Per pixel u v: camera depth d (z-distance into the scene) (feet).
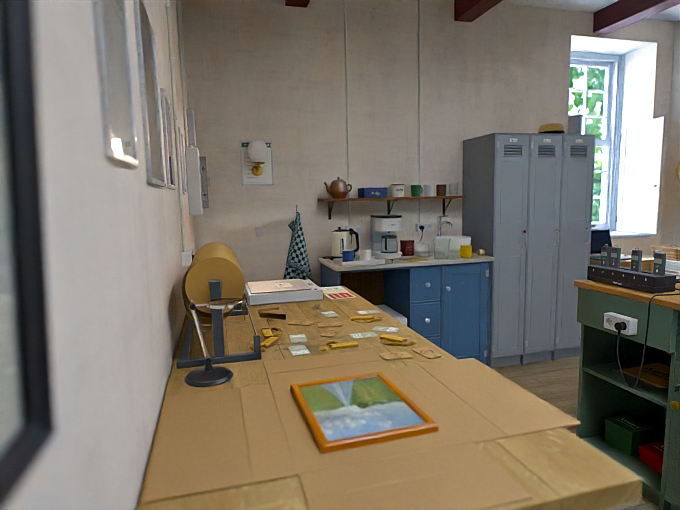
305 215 11.419
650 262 12.081
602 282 7.042
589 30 12.944
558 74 12.847
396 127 11.772
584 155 11.615
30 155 1.014
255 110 10.801
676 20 13.585
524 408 3.258
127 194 2.677
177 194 6.402
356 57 11.283
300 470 2.577
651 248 13.770
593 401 7.612
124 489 2.154
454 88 12.067
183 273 6.658
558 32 12.688
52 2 1.527
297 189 11.289
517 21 12.317
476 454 2.696
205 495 2.396
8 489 0.872
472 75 12.158
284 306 6.622
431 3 11.623
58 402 1.372
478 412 3.221
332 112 11.289
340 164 11.500
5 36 0.939
